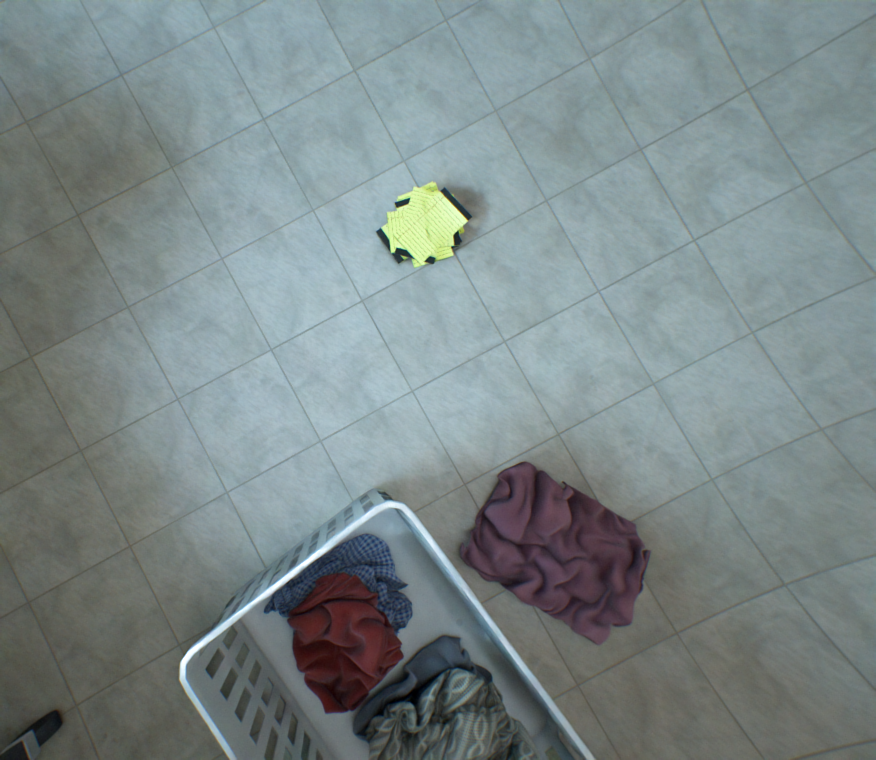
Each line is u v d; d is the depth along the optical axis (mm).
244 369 1086
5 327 1088
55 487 1071
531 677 793
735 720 1056
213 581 1063
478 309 1095
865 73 1121
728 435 1083
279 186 1107
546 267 1100
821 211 1108
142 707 1050
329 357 1088
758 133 1116
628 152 1114
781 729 1056
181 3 1126
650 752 1051
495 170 1111
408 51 1123
